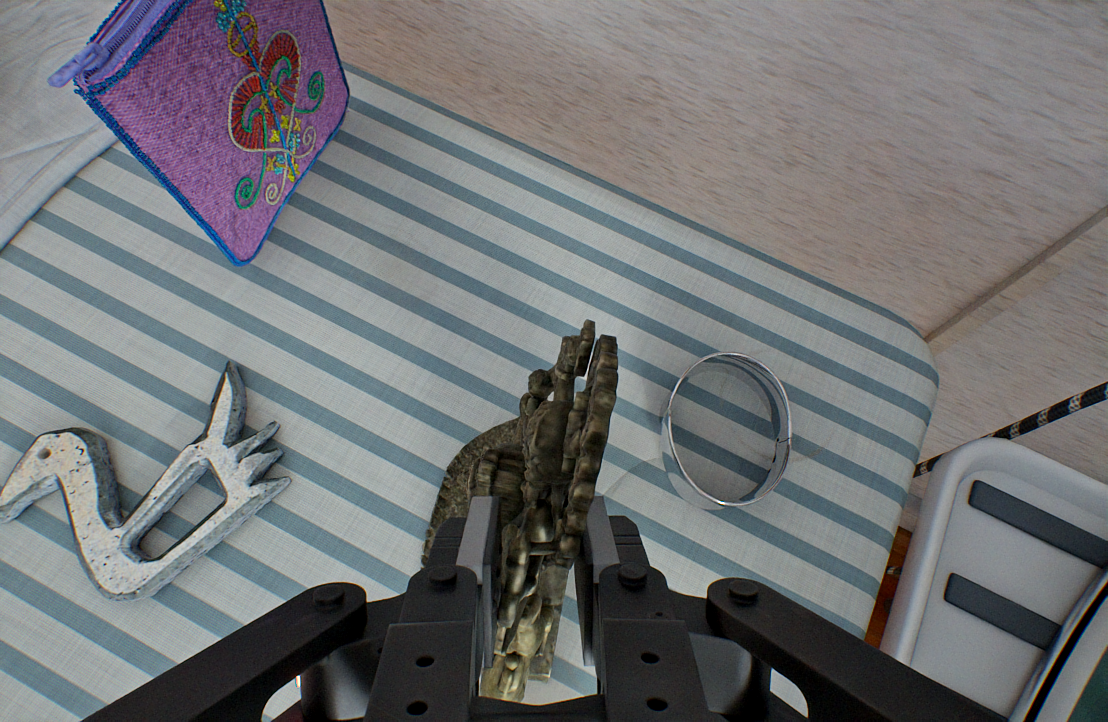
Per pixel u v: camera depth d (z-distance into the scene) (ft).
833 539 0.949
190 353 0.980
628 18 1.588
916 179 1.596
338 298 1.032
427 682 0.279
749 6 1.426
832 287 1.114
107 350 0.973
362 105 1.177
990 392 2.130
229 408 0.918
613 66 1.728
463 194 1.122
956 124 1.435
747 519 0.951
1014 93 1.327
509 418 0.980
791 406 1.022
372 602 0.399
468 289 1.055
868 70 1.424
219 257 1.043
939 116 1.438
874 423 1.022
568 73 1.819
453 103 2.149
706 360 0.955
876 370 1.057
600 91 1.820
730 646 0.365
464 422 0.973
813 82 1.507
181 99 0.768
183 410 0.948
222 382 0.934
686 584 0.911
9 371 0.950
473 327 1.031
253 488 0.883
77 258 1.024
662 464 0.972
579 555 0.478
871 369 1.057
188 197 0.856
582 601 0.446
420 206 1.107
